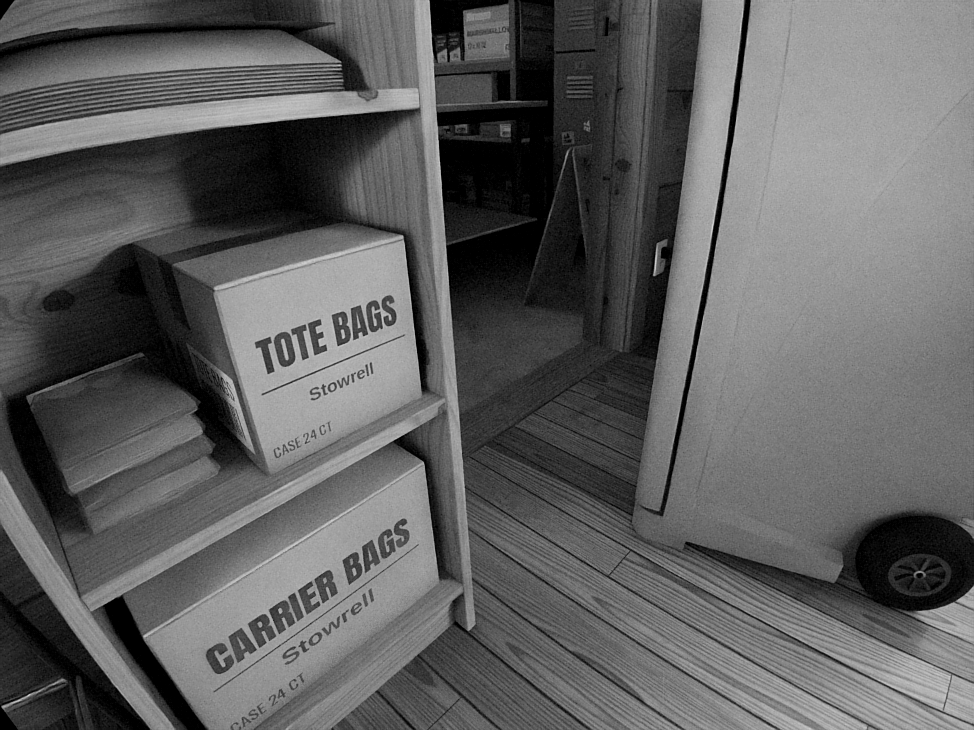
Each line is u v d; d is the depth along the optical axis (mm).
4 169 470
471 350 1769
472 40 2669
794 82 599
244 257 486
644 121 1398
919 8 502
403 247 544
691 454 877
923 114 551
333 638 651
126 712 590
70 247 546
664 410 863
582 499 1121
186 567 526
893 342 692
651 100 1362
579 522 1062
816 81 588
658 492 941
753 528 900
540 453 1264
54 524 443
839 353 733
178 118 334
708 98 638
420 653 813
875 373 721
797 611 851
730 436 848
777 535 890
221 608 510
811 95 597
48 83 313
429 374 637
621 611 874
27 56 306
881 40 537
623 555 983
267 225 606
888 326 687
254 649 557
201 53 392
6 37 420
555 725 707
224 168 652
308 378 506
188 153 613
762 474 872
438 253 550
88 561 405
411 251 570
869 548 808
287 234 559
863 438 769
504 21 2497
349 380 544
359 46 505
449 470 690
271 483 499
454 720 717
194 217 643
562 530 1044
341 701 701
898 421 734
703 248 723
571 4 2175
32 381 552
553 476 1189
